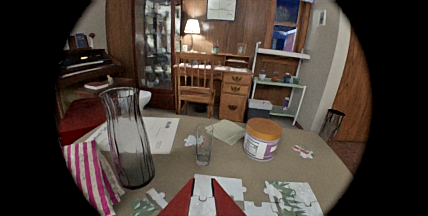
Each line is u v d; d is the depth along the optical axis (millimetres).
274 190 290
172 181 300
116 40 2352
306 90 1907
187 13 2080
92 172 257
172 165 344
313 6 1752
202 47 2242
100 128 455
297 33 2044
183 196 113
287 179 322
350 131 1648
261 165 365
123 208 225
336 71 1420
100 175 255
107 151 359
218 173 332
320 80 1598
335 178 317
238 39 2135
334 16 1307
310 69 1840
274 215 236
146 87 2197
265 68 2241
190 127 520
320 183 307
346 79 1432
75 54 1565
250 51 2177
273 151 377
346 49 1317
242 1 1932
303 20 1911
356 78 1406
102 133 430
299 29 2018
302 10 1933
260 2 1906
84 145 323
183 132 485
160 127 502
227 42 2170
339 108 1563
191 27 1933
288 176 331
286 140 483
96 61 1813
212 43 2202
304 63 2015
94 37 2092
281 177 328
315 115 1637
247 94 1825
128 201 241
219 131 493
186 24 2141
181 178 310
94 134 419
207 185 295
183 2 2026
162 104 2264
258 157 378
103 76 1978
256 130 362
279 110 2216
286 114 2057
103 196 213
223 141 455
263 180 319
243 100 1855
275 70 2232
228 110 1933
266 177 327
